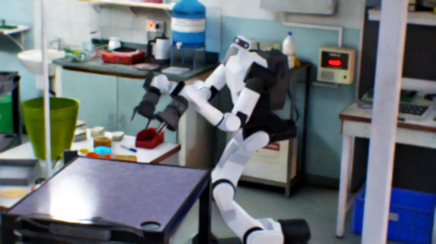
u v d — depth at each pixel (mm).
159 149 4352
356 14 5643
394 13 3578
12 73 4718
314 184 6091
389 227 5120
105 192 2878
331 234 5210
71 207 2731
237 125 3940
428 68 5522
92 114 6133
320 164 6035
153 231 2544
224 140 6331
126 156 4180
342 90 5821
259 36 5993
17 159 4010
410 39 5526
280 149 5845
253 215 5484
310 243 5064
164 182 2996
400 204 5368
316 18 5773
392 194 5374
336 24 5721
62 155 3883
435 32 5443
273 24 5923
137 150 4324
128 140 4495
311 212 5568
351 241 5112
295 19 5841
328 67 5706
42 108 4239
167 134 5893
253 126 4276
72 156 3882
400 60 3664
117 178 3025
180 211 2723
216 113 3948
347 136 4965
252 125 4294
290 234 4440
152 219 2648
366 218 3872
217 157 5980
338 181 6002
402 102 5123
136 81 5895
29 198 2801
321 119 5944
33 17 6823
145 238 2523
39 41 6850
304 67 5714
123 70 5906
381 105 3705
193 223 5319
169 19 6271
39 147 4072
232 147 4347
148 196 2851
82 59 6096
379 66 3665
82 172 3079
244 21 6014
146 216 2672
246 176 5998
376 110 3721
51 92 6641
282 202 5736
